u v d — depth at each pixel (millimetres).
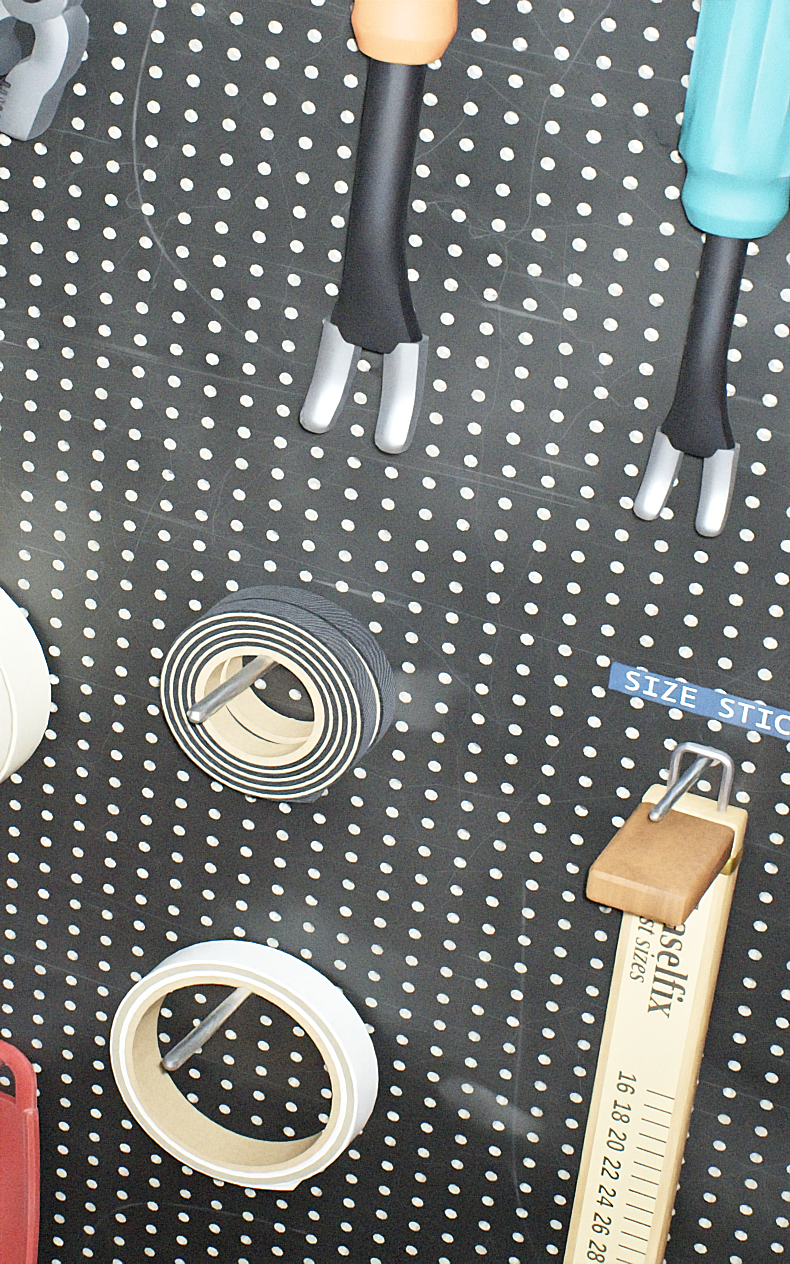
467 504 1049
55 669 1153
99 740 1159
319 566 1085
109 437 1097
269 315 1049
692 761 1057
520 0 962
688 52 947
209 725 1094
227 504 1089
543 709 1072
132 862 1179
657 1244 1132
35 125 1024
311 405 1016
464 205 1001
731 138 910
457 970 1137
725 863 1044
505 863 1107
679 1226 1147
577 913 1104
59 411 1101
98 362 1086
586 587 1044
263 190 1028
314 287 1037
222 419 1075
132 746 1154
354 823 1127
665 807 1011
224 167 1031
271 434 1069
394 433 1006
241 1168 1178
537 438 1027
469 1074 1156
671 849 1031
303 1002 1147
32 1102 1247
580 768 1077
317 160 1015
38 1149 1256
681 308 985
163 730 1145
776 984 1082
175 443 1087
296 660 1073
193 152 1042
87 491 1112
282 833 1147
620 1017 1097
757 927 1077
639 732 1060
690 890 1013
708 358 950
